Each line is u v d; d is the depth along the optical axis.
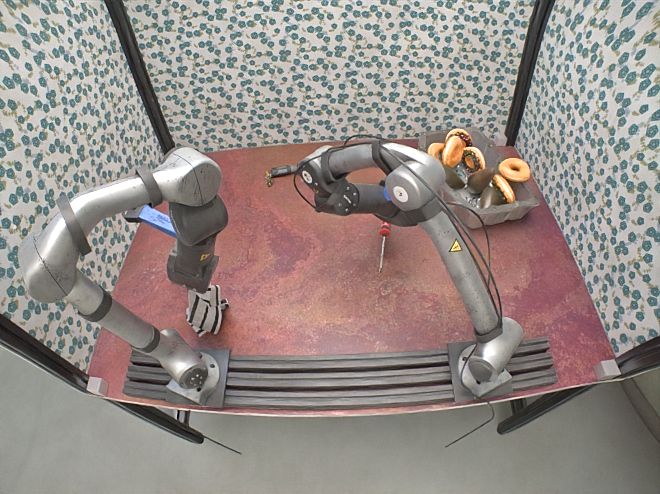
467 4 0.828
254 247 0.983
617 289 0.656
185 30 0.925
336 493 1.155
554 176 0.924
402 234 0.963
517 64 0.957
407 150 0.506
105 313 0.432
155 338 0.538
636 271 0.597
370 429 1.308
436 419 1.296
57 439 1.317
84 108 0.778
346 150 0.583
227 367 0.730
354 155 0.558
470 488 1.091
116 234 0.961
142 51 0.967
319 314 0.834
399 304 0.829
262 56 1.011
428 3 0.844
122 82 0.946
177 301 0.892
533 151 1.039
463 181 1.024
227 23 0.918
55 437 1.323
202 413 1.403
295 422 1.356
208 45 0.973
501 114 1.121
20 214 0.584
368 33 0.941
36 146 0.620
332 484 1.180
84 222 0.350
